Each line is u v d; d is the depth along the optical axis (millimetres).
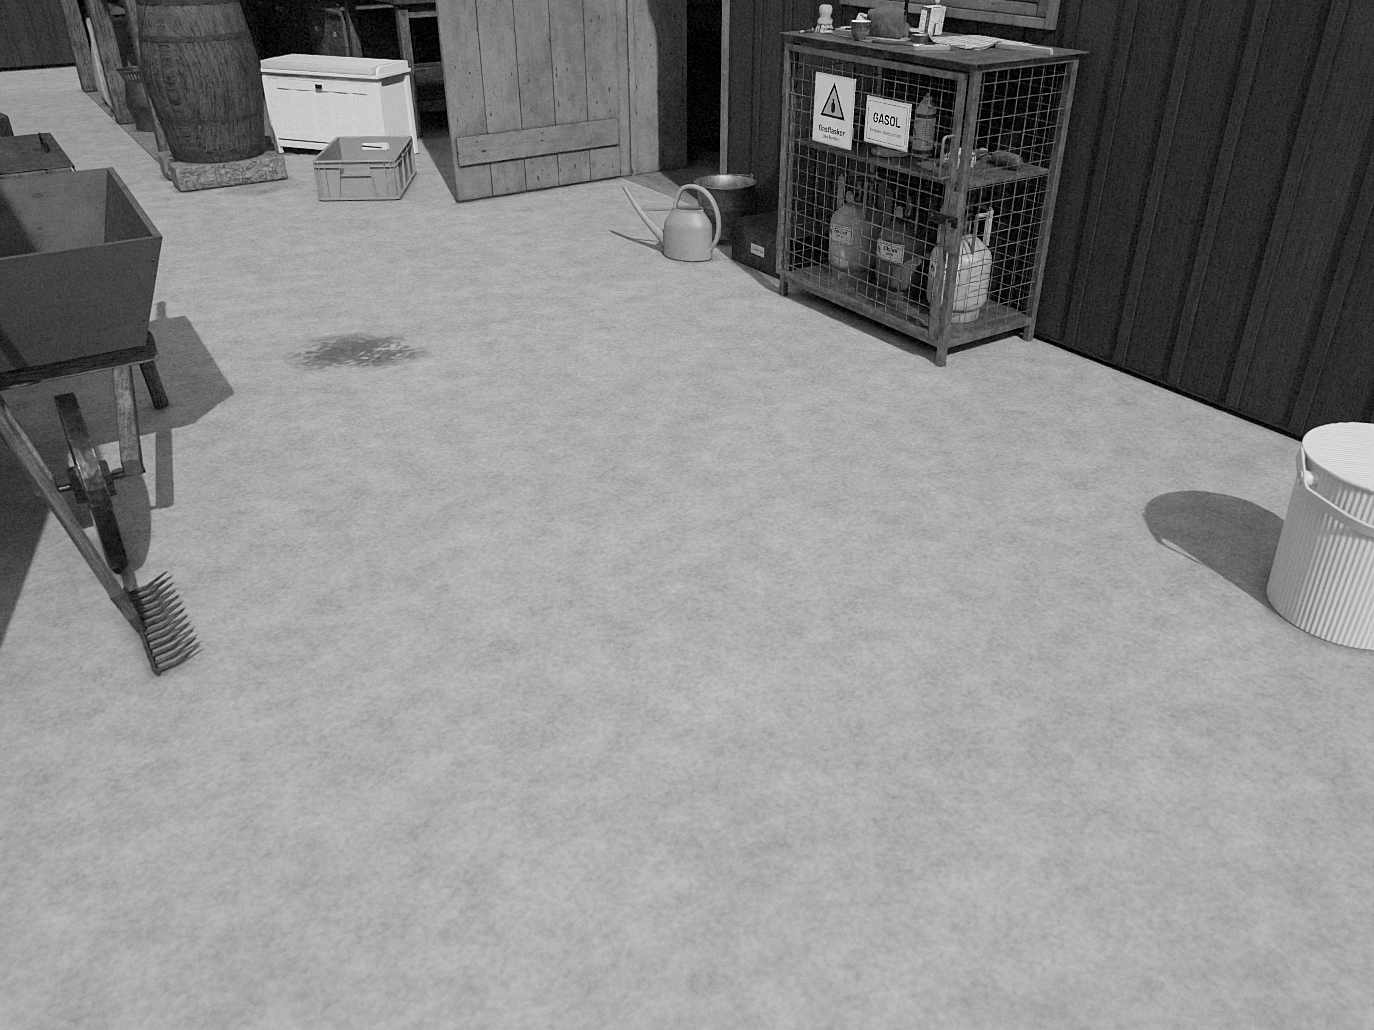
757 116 4677
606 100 5535
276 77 6056
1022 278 3721
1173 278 3243
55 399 2313
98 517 2250
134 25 5566
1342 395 2919
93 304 2452
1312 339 2945
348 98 5961
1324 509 2128
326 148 5490
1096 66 3265
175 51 5222
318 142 6245
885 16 3476
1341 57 2693
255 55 5509
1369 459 2160
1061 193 3493
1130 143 3240
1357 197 2751
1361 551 2119
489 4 4990
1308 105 2782
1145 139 3196
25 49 9034
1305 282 2919
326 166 5264
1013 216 3680
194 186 5497
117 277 2433
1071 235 3505
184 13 5173
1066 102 3324
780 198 3927
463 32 4972
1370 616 2171
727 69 4767
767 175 4744
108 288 2442
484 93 5147
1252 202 2980
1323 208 2828
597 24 5339
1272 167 2909
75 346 2508
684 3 5588
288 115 6152
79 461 2224
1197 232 3139
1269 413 3106
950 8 3639
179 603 2280
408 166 5650
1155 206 3219
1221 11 2909
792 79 3729
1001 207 3373
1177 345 3284
